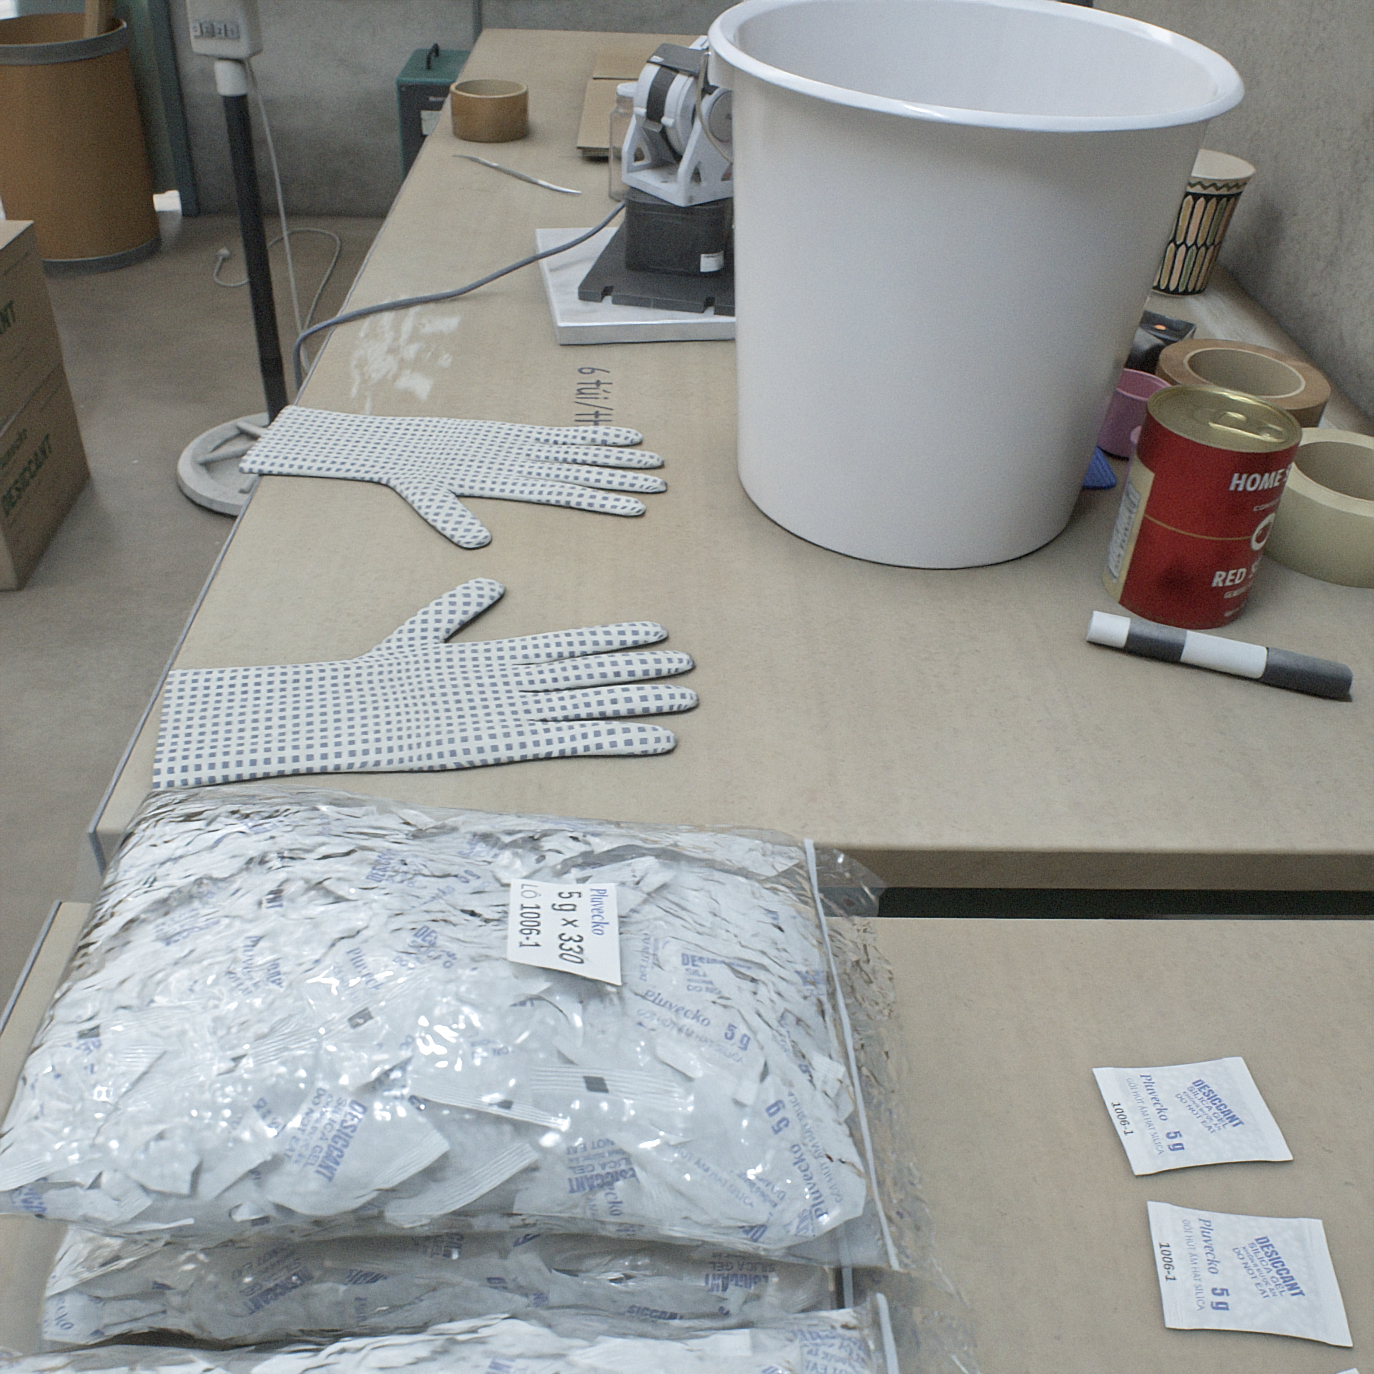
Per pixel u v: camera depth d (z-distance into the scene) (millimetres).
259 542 767
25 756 1880
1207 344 942
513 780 613
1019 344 673
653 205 1028
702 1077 359
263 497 808
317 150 3651
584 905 407
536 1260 381
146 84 3593
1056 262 644
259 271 2318
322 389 930
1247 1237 436
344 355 977
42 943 525
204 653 680
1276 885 609
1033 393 697
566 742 627
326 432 865
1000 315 660
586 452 855
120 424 2700
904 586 757
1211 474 680
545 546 775
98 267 3360
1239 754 649
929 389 691
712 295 1028
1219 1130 470
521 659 678
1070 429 731
